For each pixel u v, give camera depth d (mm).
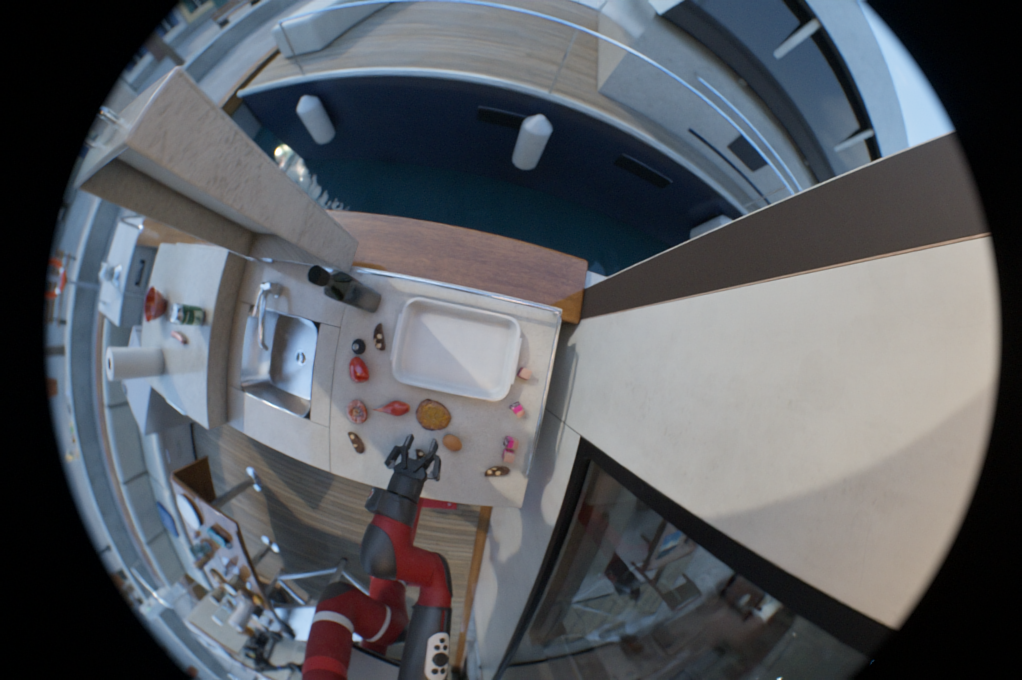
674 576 1355
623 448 464
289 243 502
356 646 206
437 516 1409
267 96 786
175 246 283
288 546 1034
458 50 1104
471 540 1447
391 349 599
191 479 482
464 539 1436
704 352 323
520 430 665
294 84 803
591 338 730
